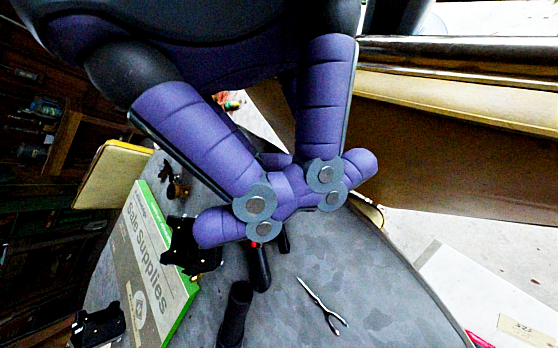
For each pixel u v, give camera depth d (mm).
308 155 57
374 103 107
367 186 285
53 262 2546
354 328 163
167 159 432
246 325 226
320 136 52
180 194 334
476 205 133
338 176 61
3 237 1898
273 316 208
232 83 73
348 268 175
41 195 2200
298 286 199
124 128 2069
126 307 352
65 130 1678
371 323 157
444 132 91
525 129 69
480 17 686
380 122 113
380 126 116
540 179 79
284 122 230
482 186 107
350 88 50
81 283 2722
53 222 2194
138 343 304
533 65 77
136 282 348
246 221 57
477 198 122
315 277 190
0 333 2219
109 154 455
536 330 266
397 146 123
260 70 71
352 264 173
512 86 78
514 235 544
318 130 52
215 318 256
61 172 1832
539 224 120
